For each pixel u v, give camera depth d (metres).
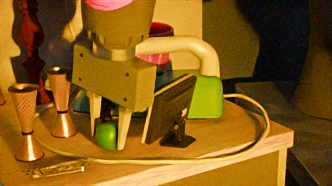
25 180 0.802
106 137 0.872
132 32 0.780
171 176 0.853
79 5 1.196
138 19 0.774
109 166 0.841
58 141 0.933
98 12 0.764
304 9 1.791
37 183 0.793
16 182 0.796
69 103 1.110
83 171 0.827
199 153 0.881
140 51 1.001
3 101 1.110
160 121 0.876
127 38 0.784
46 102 1.110
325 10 1.294
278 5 1.731
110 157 0.871
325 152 1.129
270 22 1.733
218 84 0.993
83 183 0.791
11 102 1.120
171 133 0.959
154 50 1.001
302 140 1.187
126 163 0.848
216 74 1.016
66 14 1.167
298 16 1.786
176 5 1.320
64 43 1.203
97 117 0.899
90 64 0.848
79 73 0.869
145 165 0.843
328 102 1.294
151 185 0.838
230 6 1.638
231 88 1.725
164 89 0.874
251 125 0.989
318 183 1.007
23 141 0.859
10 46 1.144
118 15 0.761
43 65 1.106
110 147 0.879
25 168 0.838
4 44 1.137
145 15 0.781
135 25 0.776
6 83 1.161
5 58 1.146
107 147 0.879
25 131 0.856
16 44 1.150
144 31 0.796
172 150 0.893
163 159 0.862
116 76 0.817
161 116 0.872
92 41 0.880
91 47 0.853
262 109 1.000
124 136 0.868
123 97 0.818
